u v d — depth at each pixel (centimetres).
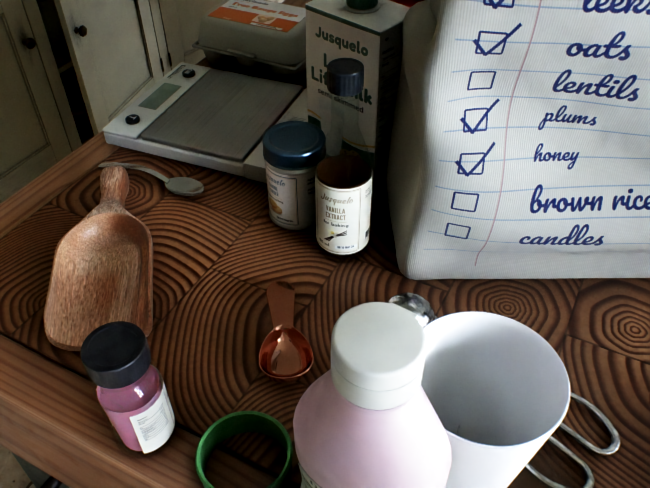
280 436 44.1
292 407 47.2
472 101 45.2
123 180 63.3
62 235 61.4
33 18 175.1
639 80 42.5
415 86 44.8
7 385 48.9
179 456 44.5
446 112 45.1
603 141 47.3
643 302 54.5
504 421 41.4
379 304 27.4
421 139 47.1
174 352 51.0
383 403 26.1
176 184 66.4
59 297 52.5
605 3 38.5
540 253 54.4
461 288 55.9
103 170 64.1
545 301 54.7
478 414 42.8
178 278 57.0
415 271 55.4
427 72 43.1
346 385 26.1
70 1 175.4
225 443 45.1
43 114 188.9
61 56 198.2
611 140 47.1
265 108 73.1
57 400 47.9
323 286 56.2
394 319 26.8
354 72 46.4
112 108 206.4
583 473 43.2
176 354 50.9
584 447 44.7
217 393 48.2
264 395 48.0
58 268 54.1
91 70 190.5
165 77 79.0
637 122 45.4
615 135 46.7
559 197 49.2
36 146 191.3
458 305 54.4
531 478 43.0
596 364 49.8
